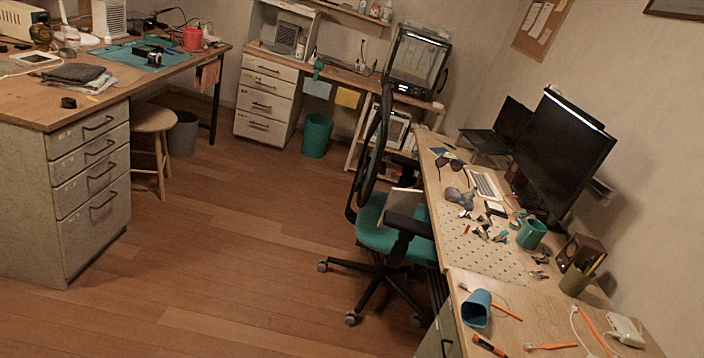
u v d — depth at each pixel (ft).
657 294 3.598
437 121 8.843
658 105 4.221
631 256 4.005
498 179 5.982
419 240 5.342
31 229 4.229
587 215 4.831
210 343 4.690
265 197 7.674
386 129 4.337
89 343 4.265
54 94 4.026
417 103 8.568
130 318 4.657
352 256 6.915
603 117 5.062
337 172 9.513
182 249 5.848
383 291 6.381
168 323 4.749
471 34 9.600
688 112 3.826
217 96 8.180
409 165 6.144
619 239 4.224
